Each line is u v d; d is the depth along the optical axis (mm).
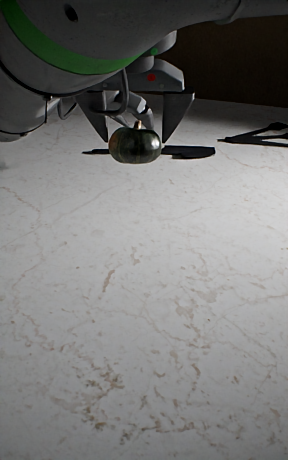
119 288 636
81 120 1107
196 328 578
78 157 949
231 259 690
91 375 519
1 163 926
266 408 486
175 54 1435
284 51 1361
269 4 260
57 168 910
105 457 440
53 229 745
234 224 763
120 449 447
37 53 308
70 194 832
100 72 327
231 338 566
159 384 510
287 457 441
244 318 593
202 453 445
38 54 308
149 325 582
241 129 1079
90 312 598
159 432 463
